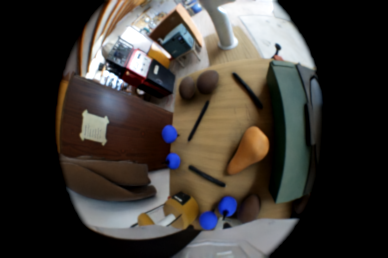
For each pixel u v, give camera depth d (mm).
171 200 201
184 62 1661
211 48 414
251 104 182
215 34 410
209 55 416
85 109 231
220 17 196
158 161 809
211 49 413
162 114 875
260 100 167
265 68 155
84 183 80
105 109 382
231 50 337
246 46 285
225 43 328
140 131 654
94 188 116
